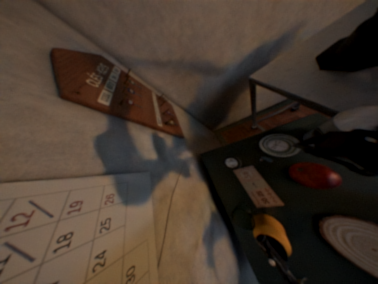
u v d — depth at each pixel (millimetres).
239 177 330
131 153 225
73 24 350
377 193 197
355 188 212
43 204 103
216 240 259
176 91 702
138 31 399
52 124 152
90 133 185
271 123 1125
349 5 472
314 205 233
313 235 219
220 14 407
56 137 147
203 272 188
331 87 311
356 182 214
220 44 502
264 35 508
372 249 177
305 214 235
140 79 548
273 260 161
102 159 175
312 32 545
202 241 226
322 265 200
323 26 530
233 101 948
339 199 218
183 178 311
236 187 330
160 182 237
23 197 97
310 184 210
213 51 524
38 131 137
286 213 251
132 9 348
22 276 78
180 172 318
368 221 188
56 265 90
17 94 143
